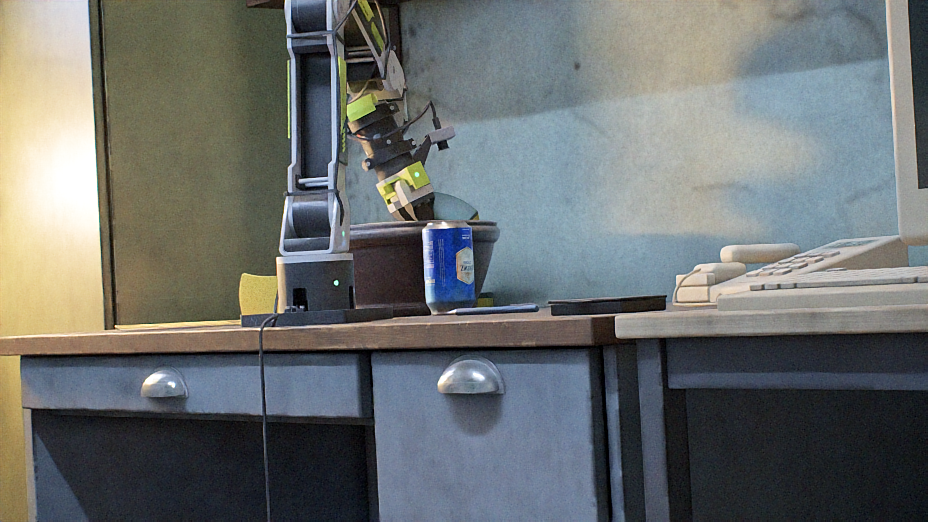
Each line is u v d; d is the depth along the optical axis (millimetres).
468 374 1999
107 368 2642
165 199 3113
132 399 2591
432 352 2080
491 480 2008
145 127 3096
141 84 3095
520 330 1945
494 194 2996
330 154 2460
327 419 2321
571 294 2865
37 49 3186
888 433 2128
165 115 3120
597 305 1962
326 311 2326
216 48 3184
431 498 2088
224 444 3067
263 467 3109
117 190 3060
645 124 2732
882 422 2123
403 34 3164
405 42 3160
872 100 2417
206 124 3166
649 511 1829
